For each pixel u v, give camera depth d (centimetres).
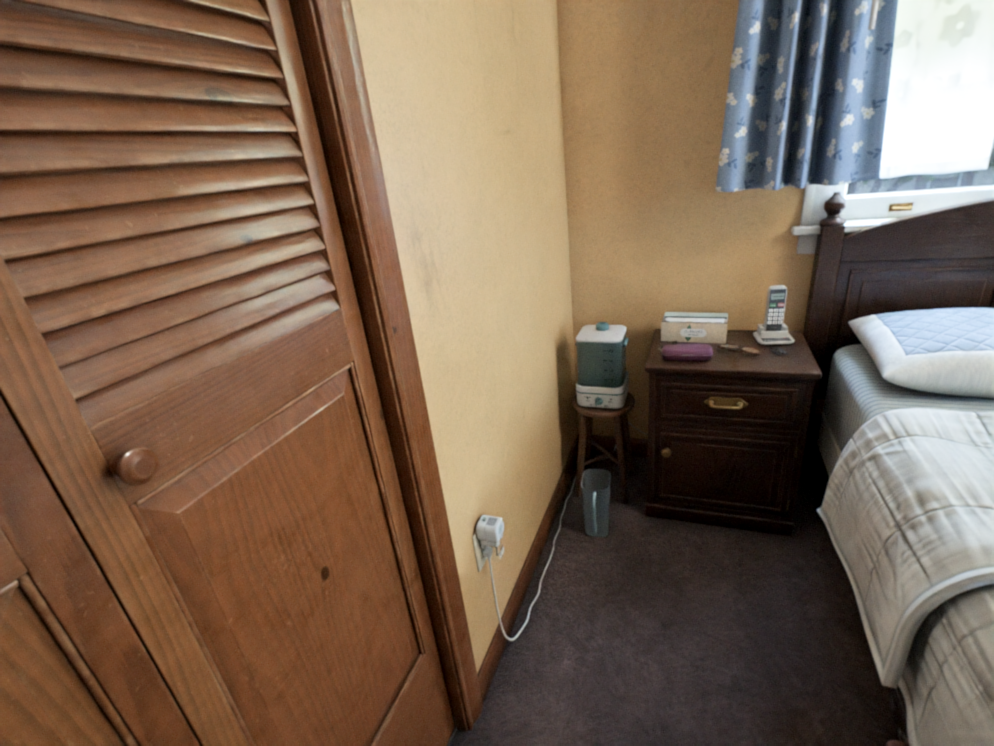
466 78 106.2
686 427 168.5
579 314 207.7
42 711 42.8
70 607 44.2
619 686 130.5
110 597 47.3
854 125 138.1
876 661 93.0
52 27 41.8
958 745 74.1
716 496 175.5
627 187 181.4
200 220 54.3
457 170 104.4
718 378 157.9
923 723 84.1
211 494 57.1
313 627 74.2
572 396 216.9
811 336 174.4
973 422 109.8
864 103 138.3
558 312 187.6
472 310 114.9
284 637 68.8
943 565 80.8
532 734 121.9
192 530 55.1
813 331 173.5
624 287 196.8
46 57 41.9
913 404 129.5
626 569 166.0
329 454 75.6
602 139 177.6
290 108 65.4
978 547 79.0
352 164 71.6
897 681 88.2
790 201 166.3
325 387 74.9
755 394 156.1
